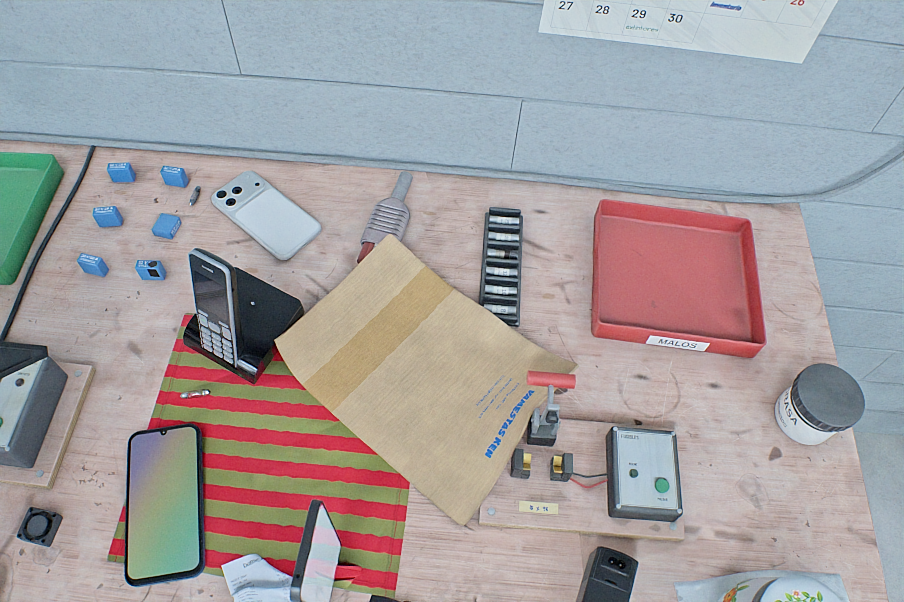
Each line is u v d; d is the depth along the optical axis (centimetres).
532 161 92.7
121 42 80.7
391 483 71.3
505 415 73.0
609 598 62.2
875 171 86.4
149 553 65.6
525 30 75.3
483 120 87.2
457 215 90.6
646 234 89.7
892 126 81.6
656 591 66.6
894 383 138.3
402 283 83.3
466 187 93.2
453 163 94.3
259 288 77.8
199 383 76.4
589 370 79.3
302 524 68.6
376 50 79.2
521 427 70.8
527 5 72.9
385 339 79.9
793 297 85.8
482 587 66.3
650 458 69.5
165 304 81.8
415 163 95.2
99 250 85.5
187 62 82.7
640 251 88.2
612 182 95.0
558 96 82.8
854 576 67.9
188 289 83.0
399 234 85.8
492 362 78.3
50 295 81.8
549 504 69.7
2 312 80.3
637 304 83.9
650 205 88.3
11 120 93.4
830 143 85.1
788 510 71.3
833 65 75.2
